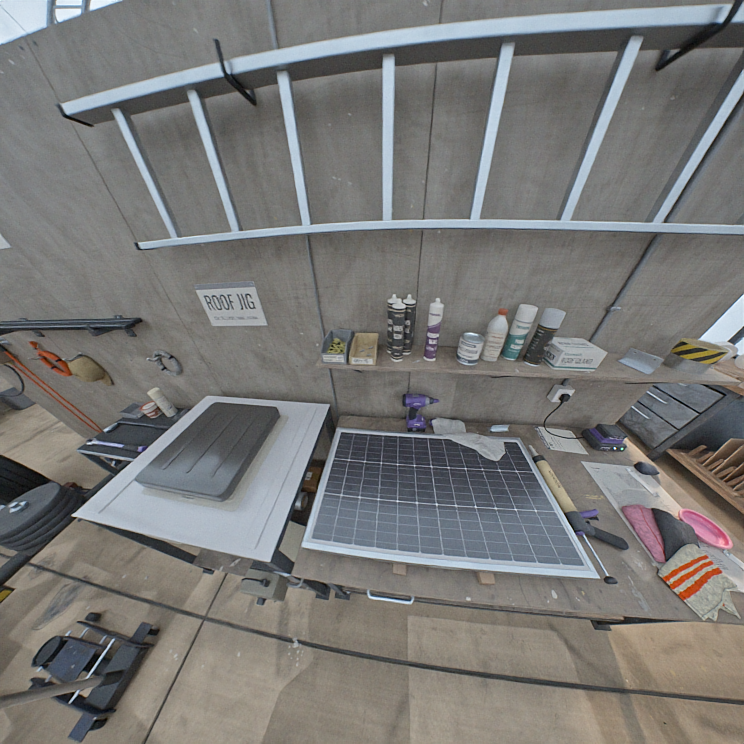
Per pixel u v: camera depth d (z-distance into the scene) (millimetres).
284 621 1022
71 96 520
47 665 813
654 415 1667
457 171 553
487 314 787
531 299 732
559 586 546
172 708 791
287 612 1051
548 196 557
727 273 598
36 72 494
